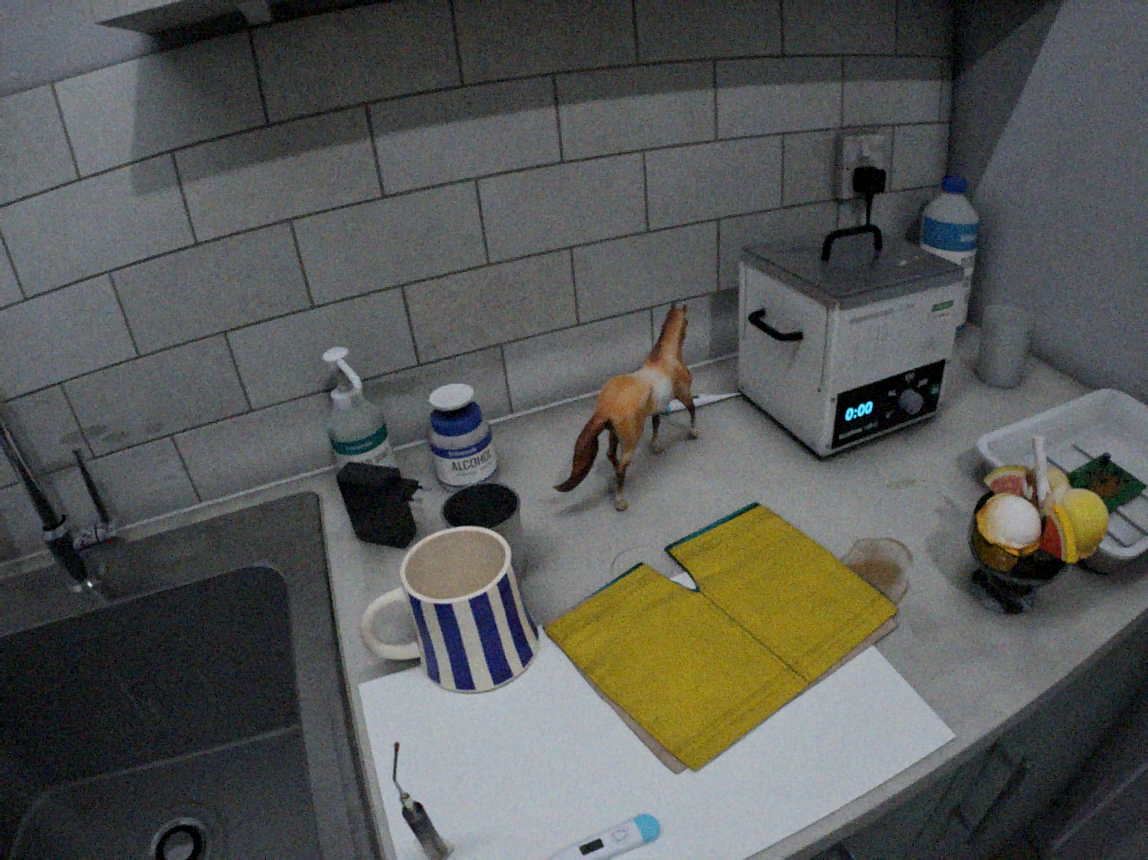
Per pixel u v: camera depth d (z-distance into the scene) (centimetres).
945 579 58.0
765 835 40.8
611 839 40.9
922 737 45.1
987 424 77.5
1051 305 85.4
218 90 57.6
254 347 71.3
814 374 70.6
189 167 60.0
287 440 77.9
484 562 57.5
